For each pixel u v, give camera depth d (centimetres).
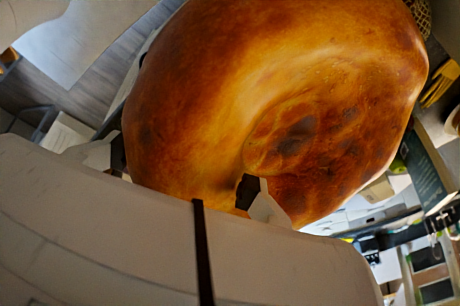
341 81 10.7
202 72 7.3
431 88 40.5
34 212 5.5
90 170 8.0
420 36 8.1
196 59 7.1
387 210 167.5
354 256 8.5
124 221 6.8
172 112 8.1
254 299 5.9
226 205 14.2
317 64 9.3
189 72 7.3
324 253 8.4
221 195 13.3
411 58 8.7
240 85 8.1
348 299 6.5
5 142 6.9
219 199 13.3
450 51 24.9
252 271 6.8
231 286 6.1
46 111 162.9
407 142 54.6
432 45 31.7
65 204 6.3
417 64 9.1
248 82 8.3
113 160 11.8
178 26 7.0
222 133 9.7
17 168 6.3
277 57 8.0
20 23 19.6
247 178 12.9
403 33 7.6
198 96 7.8
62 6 27.6
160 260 6.1
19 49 33.8
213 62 7.2
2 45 17.9
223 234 7.8
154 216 7.4
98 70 135.5
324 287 6.9
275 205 11.5
